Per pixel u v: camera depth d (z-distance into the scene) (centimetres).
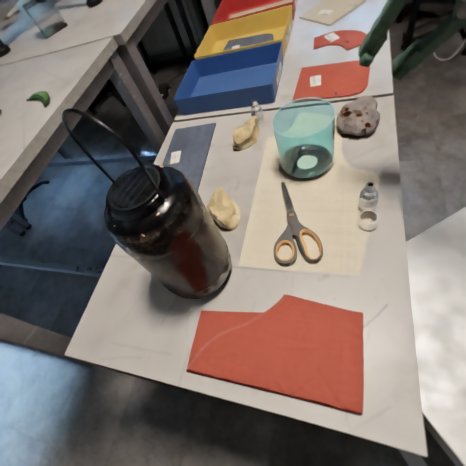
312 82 80.0
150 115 89.1
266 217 60.7
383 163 59.2
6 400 140.4
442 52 179.1
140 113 86.0
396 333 42.5
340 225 54.5
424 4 195.2
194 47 203.1
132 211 36.7
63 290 168.0
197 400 114.5
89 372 135.1
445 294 51.1
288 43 96.1
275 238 57.3
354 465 91.0
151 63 279.2
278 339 46.1
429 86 167.4
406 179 139.5
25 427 130.2
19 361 150.4
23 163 53.6
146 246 38.1
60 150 231.0
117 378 129.4
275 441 100.0
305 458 95.3
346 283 48.5
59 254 185.9
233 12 122.4
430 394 44.5
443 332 48.2
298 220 56.3
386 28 37.0
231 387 45.2
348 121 64.1
